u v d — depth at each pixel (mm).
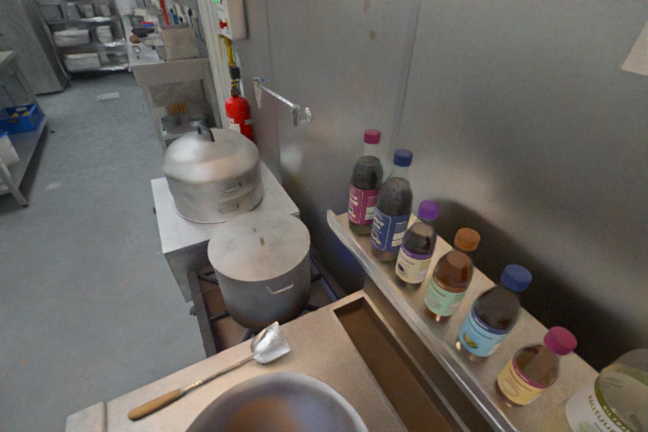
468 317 452
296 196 1816
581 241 508
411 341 838
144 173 3016
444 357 479
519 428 388
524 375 381
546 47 472
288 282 1068
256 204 1625
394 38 753
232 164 1416
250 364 828
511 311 399
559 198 520
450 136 688
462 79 619
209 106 4004
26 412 1405
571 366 474
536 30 477
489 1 527
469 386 444
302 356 847
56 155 3278
